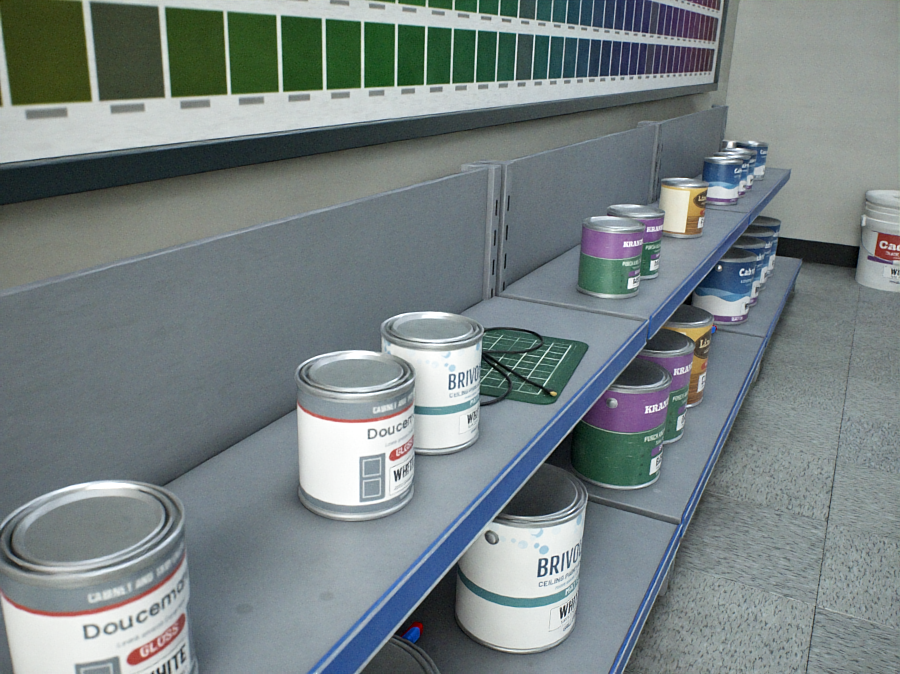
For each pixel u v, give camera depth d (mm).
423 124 1221
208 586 639
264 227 851
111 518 507
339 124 1057
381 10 1096
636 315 1338
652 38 2339
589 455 1492
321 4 981
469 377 848
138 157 758
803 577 1489
